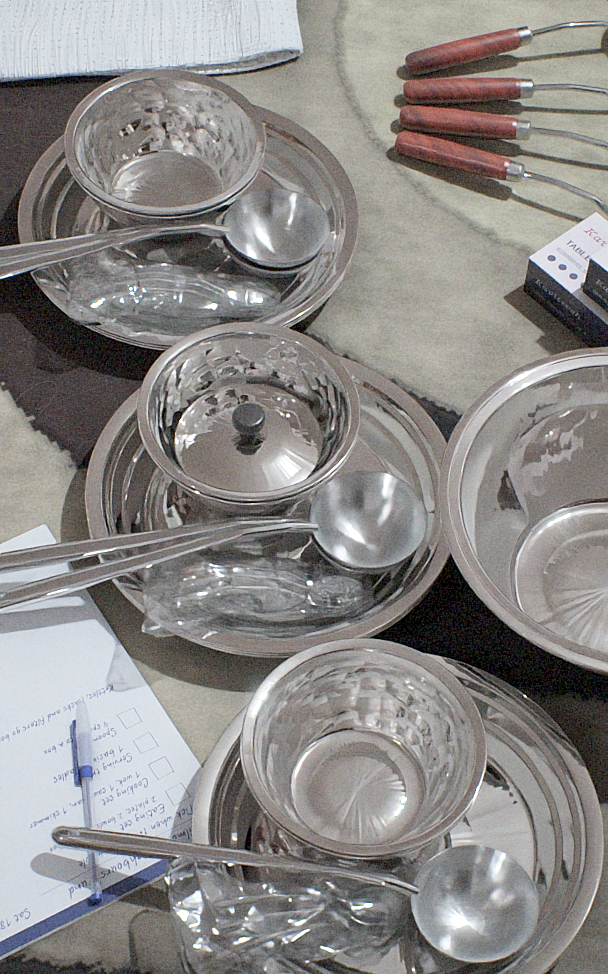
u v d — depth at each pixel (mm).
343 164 1838
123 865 1452
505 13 1959
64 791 1482
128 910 1436
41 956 1414
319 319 1737
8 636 1552
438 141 1823
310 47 1921
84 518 1618
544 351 1728
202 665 1548
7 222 1786
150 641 1558
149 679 1540
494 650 1565
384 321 1739
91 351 1710
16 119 1855
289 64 1907
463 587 1595
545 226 1806
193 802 1481
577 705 1541
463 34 1939
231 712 1527
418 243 1789
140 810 1476
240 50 1885
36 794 1480
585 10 1966
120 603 1576
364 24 1942
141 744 1506
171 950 1421
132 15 1908
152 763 1498
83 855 1455
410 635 1570
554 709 1538
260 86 1889
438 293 1758
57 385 1689
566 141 1866
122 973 1410
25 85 1880
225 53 1887
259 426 1583
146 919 1433
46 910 1430
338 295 1753
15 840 1459
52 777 1488
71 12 1908
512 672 1555
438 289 1761
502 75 1910
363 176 1831
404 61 1915
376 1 1960
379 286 1760
